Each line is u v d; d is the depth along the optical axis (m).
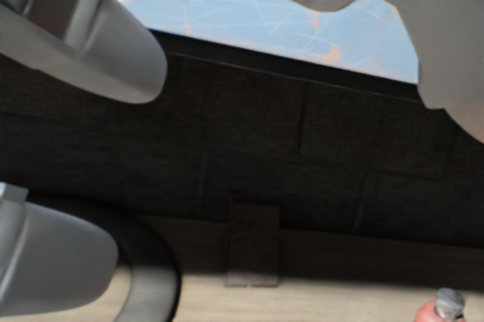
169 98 0.854
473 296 0.878
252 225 0.808
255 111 0.898
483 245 1.153
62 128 0.834
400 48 0.276
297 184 0.977
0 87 0.788
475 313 0.828
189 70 0.843
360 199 1.025
